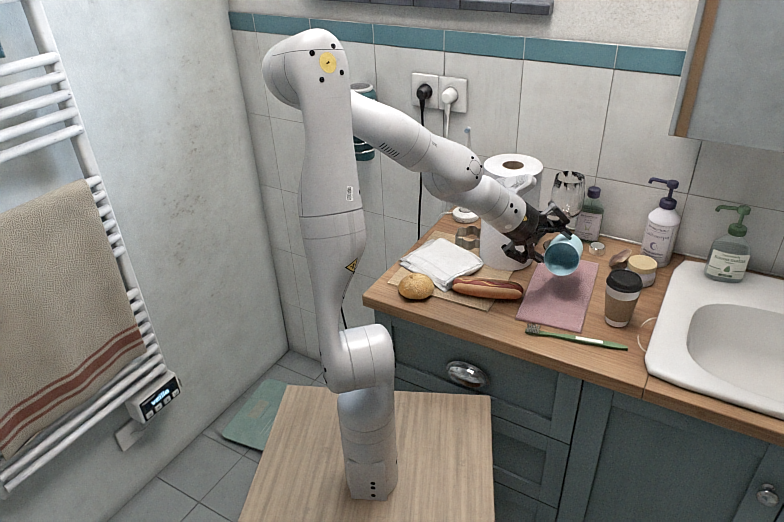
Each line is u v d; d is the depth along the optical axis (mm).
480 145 1488
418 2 1359
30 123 1207
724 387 985
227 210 1889
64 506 1627
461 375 1233
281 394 2160
